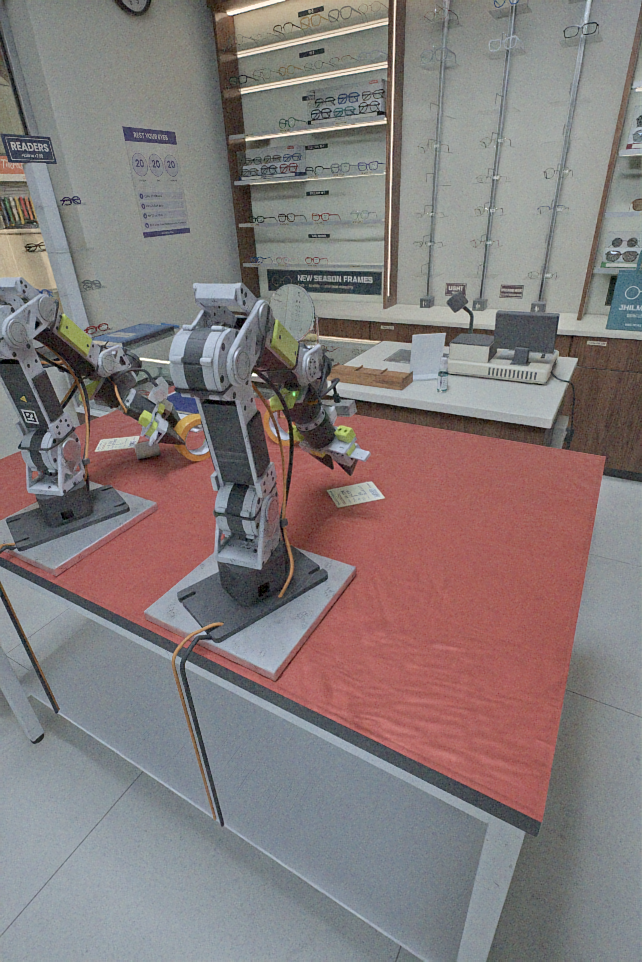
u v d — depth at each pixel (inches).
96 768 57.85
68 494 37.36
